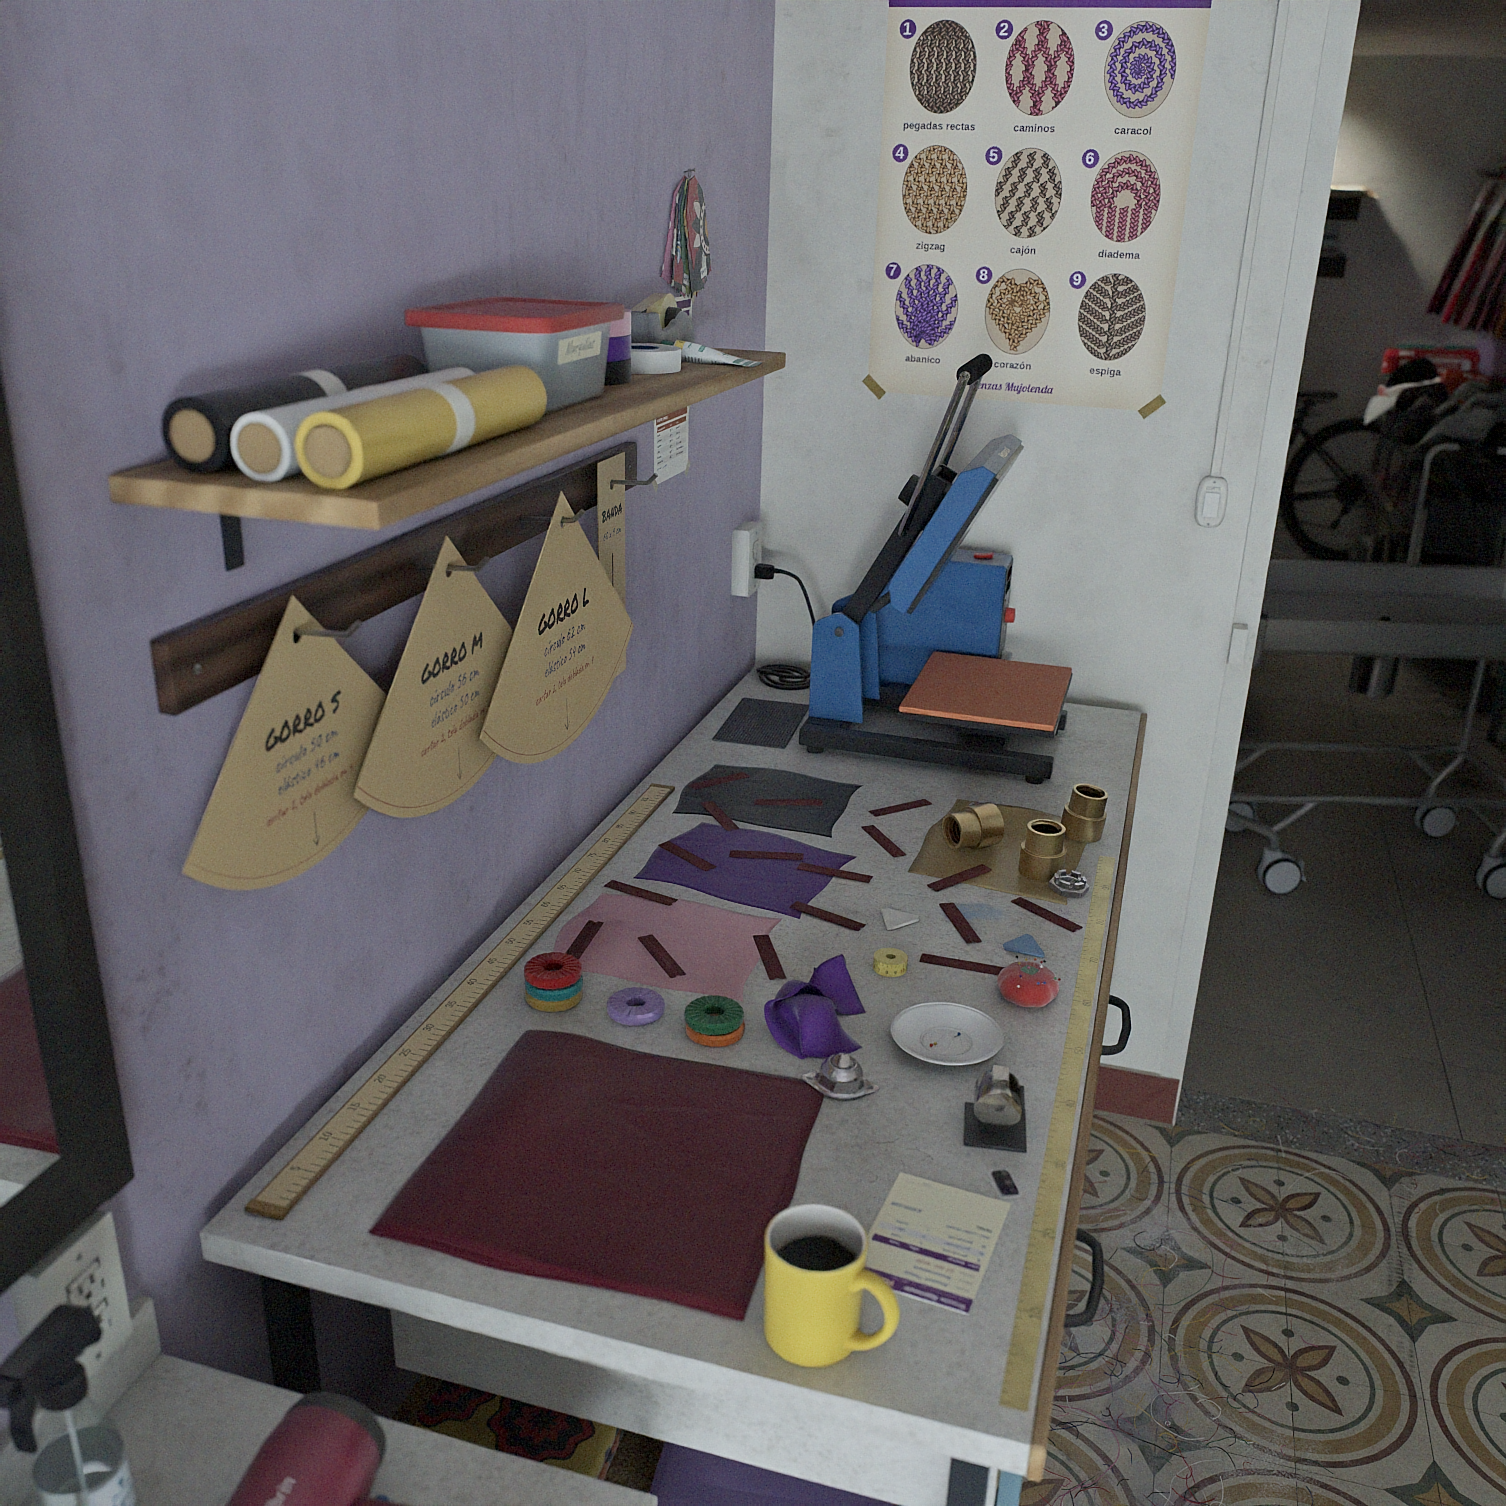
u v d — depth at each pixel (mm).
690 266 2065
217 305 1106
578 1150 1326
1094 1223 2565
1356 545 7373
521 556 1690
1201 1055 3076
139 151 1003
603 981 1613
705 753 2261
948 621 2435
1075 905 1819
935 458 2078
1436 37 5793
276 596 1204
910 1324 1141
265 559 1210
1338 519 7224
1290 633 3448
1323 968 3439
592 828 2034
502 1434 1458
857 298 2451
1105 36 2201
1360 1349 2299
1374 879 3898
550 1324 1130
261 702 1173
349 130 1241
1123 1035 1706
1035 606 2552
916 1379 1088
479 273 1499
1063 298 2354
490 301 1424
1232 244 2254
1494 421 5558
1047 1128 1385
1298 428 7032
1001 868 1909
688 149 2035
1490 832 4213
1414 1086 2990
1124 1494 2029
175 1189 1207
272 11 1120
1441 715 5158
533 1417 1479
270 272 1163
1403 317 6945
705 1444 1217
